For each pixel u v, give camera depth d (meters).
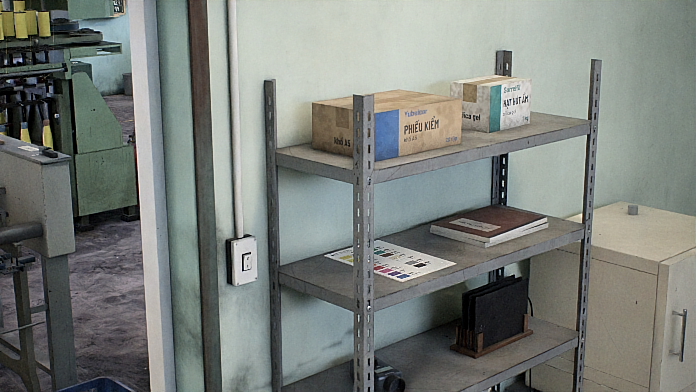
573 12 3.387
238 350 2.636
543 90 3.350
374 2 2.745
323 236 2.773
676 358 3.130
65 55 7.126
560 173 3.507
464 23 3.016
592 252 3.180
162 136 2.508
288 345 2.757
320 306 2.815
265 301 2.670
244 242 2.534
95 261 6.860
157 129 2.494
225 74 2.446
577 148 3.552
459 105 2.607
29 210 4.410
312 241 2.748
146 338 5.541
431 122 2.545
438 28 2.941
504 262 2.763
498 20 3.123
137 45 2.456
